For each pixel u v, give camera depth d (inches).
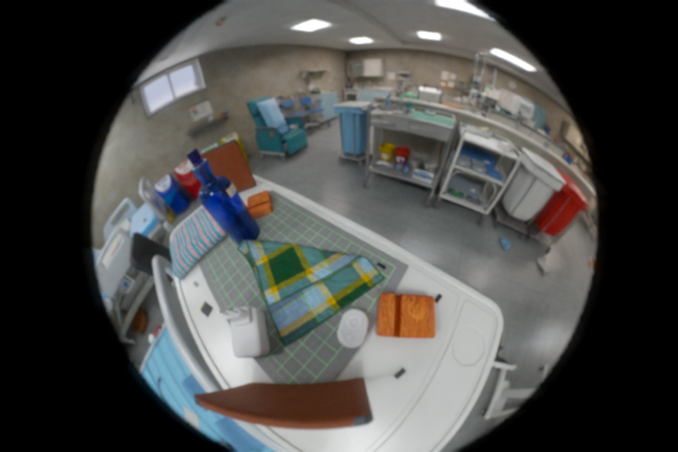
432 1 22.34
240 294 10.11
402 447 3.16
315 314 9.21
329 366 7.14
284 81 114.97
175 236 12.96
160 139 54.25
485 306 8.35
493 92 101.02
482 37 39.68
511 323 30.17
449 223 59.33
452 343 7.27
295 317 9.09
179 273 10.41
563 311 22.28
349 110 68.45
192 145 76.80
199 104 66.96
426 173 61.98
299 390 5.25
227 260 12.11
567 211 27.58
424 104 54.02
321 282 10.66
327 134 137.26
